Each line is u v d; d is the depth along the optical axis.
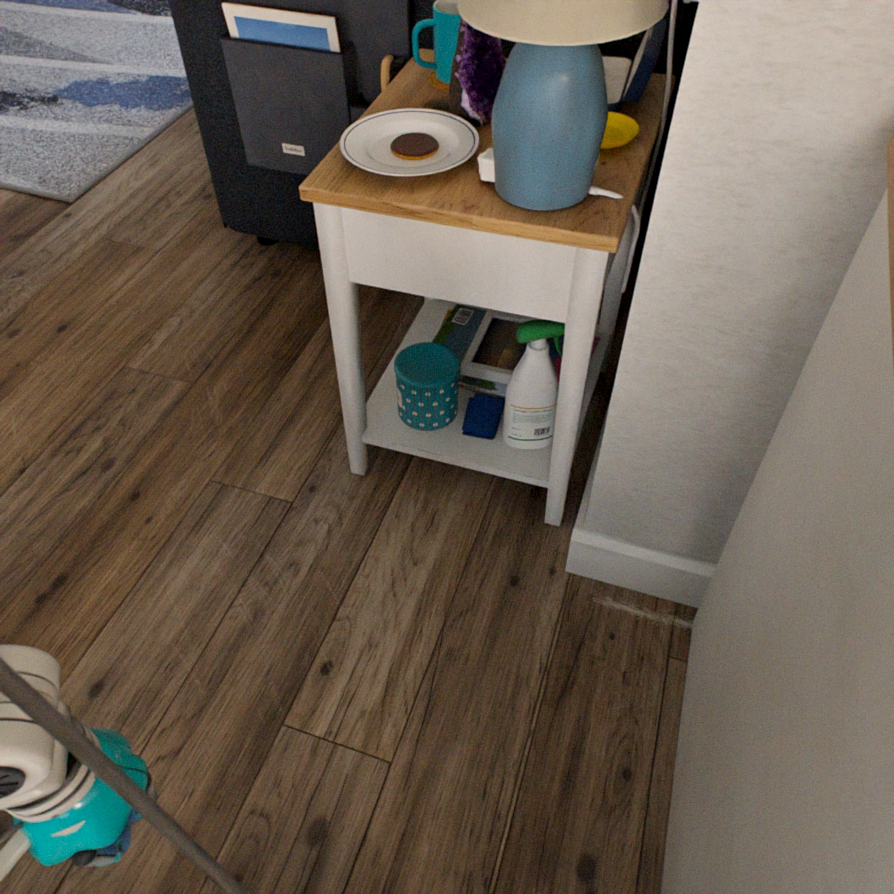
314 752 1.056
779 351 0.859
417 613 1.195
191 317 1.713
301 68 1.414
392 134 1.067
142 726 1.088
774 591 0.697
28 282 1.812
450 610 1.197
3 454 1.445
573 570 1.232
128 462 1.425
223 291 1.777
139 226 1.968
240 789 1.027
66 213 2.013
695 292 0.843
